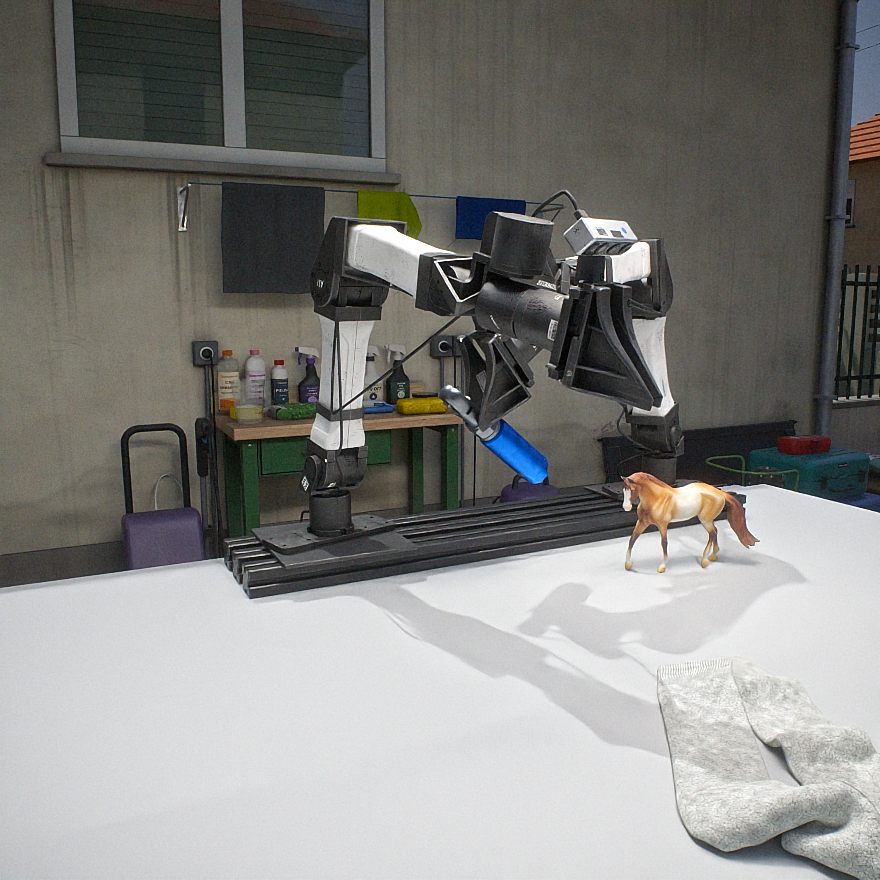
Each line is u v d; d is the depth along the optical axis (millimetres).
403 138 3223
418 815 610
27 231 2685
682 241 3928
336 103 3076
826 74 4196
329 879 539
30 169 2660
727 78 3904
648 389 756
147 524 2699
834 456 3798
